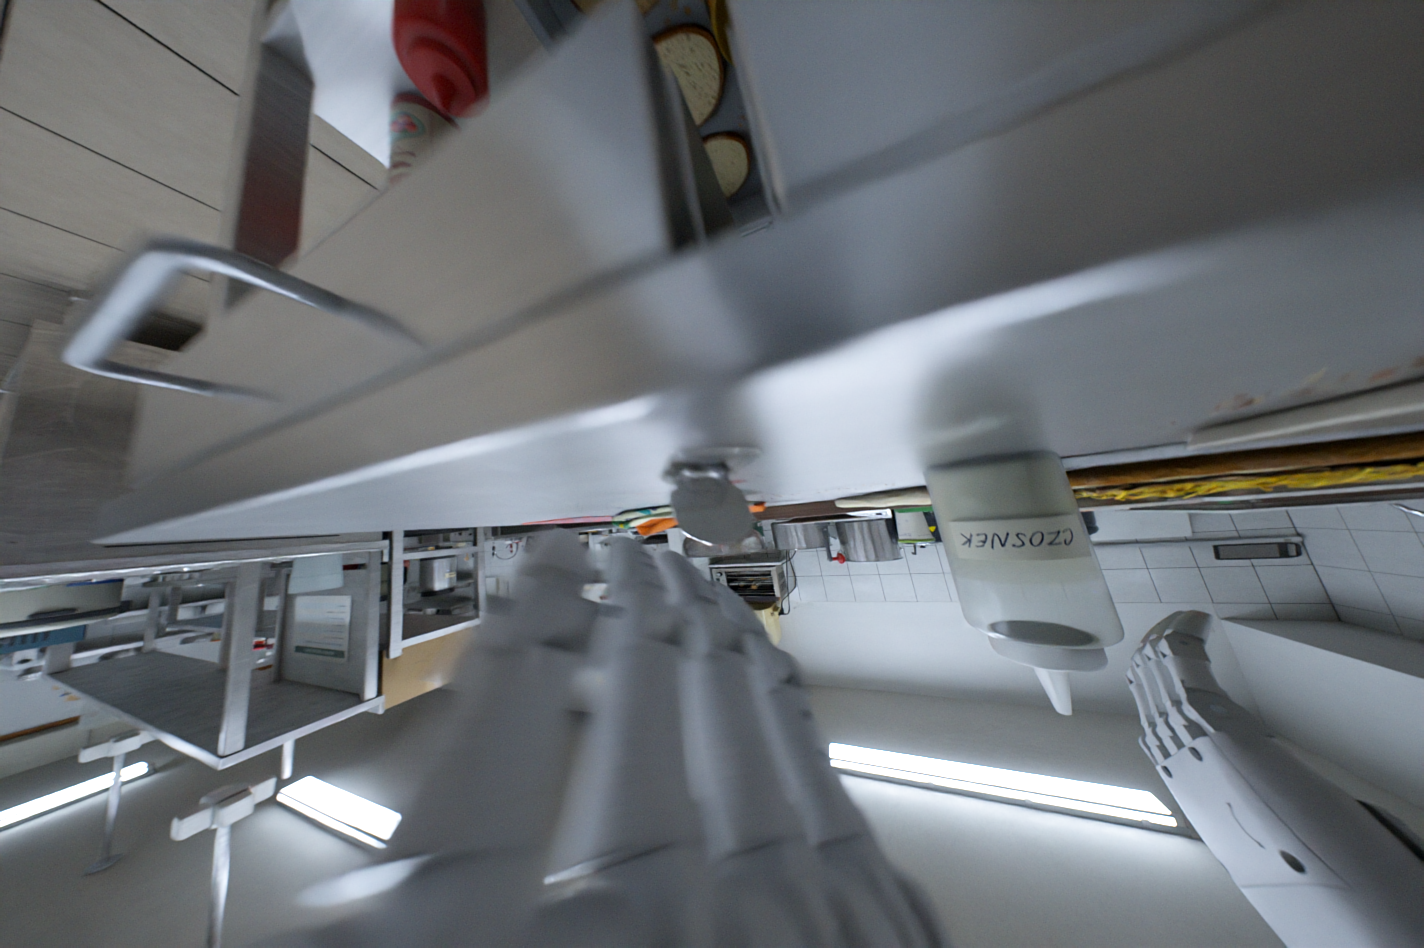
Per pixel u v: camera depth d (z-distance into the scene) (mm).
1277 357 72
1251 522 1783
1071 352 60
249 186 317
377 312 117
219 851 1073
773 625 2499
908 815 1383
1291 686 1538
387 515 228
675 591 87
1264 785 119
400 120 386
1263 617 1730
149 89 480
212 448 168
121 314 120
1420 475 307
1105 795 1326
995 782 1433
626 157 78
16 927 1254
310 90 377
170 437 199
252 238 311
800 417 85
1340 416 116
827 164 59
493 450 90
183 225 674
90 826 1731
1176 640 164
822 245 55
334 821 1561
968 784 1453
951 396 79
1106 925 980
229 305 290
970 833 1286
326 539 1062
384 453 100
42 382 725
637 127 78
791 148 62
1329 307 52
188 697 1219
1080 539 179
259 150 328
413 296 108
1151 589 1895
